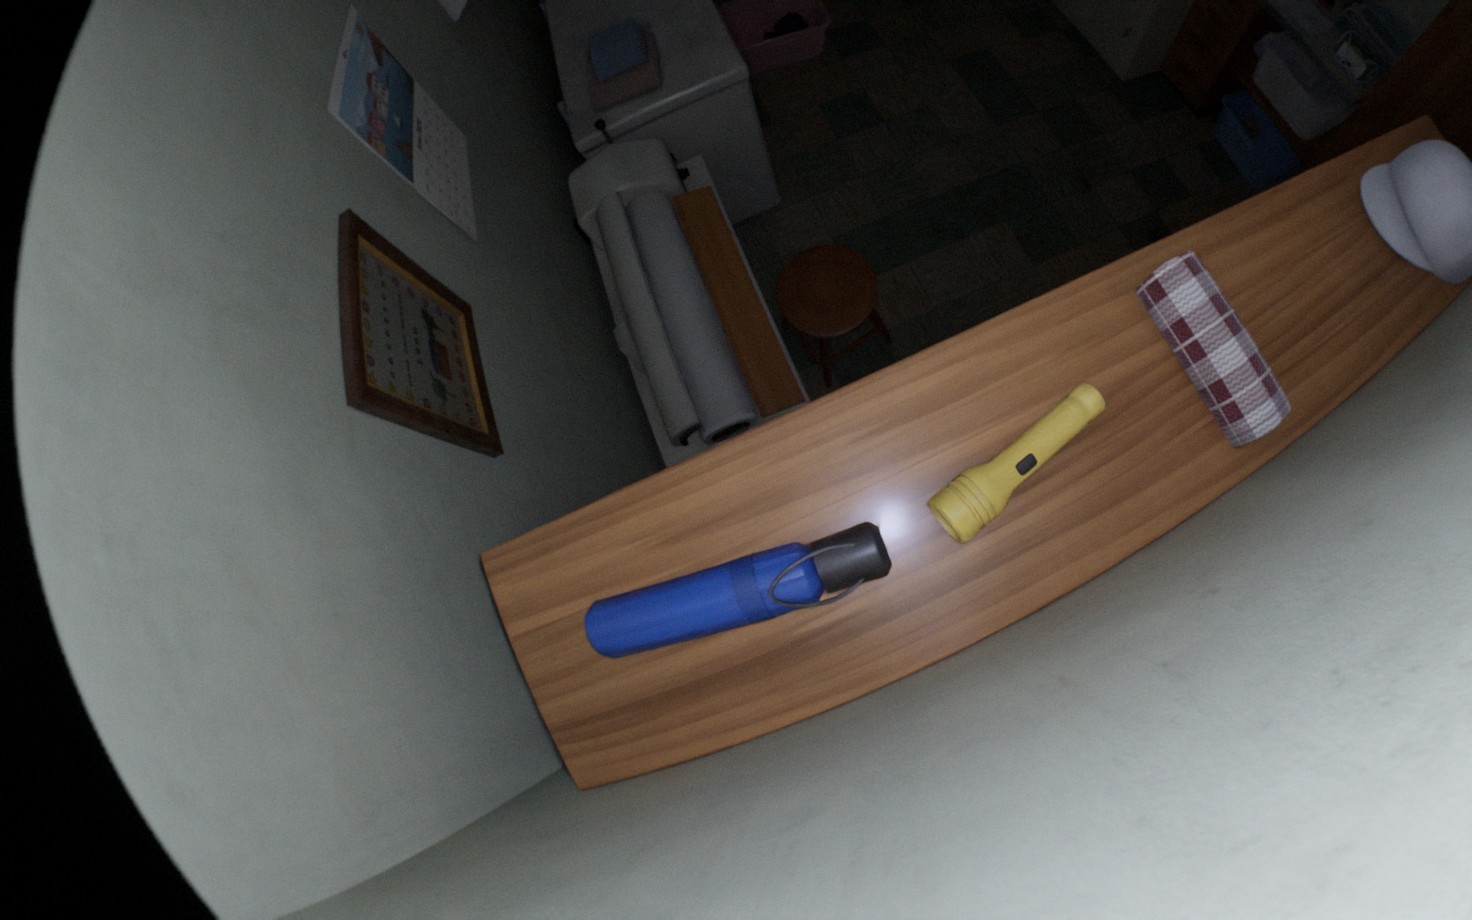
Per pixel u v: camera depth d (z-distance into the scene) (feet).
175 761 0.337
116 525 0.463
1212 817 0.376
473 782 1.312
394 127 2.400
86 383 0.440
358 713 1.037
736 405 4.611
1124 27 7.918
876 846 0.610
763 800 0.922
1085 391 1.574
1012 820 0.550
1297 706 0.457
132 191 0.642
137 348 0.660
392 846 0.842
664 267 4.890
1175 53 8.138
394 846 0.849
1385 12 5.195
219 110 1.058
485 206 3.516
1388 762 0.287
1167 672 0.735
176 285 0.847
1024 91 8.869
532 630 1.473
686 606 1.353
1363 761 0.311
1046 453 1.522
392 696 1.207
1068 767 0.617
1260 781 0.383
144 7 0.494
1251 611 0.756
